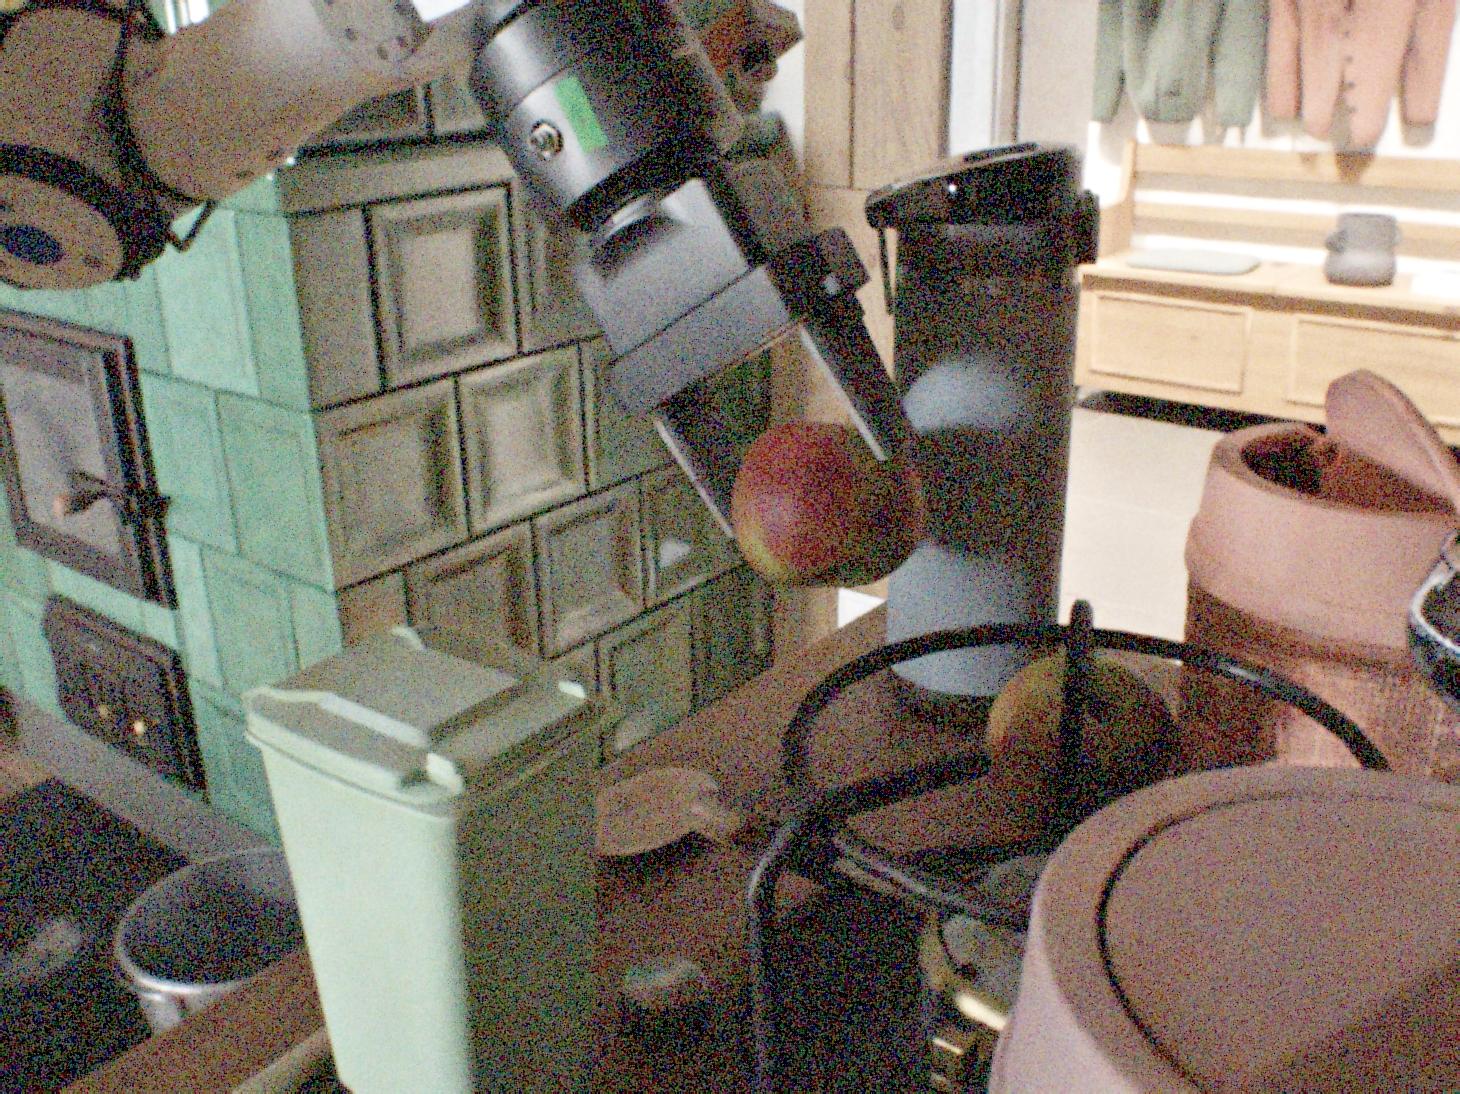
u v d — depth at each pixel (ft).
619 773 1.968
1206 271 12.894
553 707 1.173
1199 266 12.937
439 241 5.139
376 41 1.883
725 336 1.680
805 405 6.827
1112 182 14.571
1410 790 0.868
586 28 1.619
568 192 1.665
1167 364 13.351
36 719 7.503
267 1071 1.359
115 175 2.022
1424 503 1.560
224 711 5.924
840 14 6.060
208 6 4.873
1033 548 1.964
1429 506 1.550
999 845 1.688
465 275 5.271
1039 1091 0.715
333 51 1.828
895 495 1.688
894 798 1.176
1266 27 13.153
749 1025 1.395
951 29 5.853
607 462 6.125
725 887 1.705
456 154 4.980
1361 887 0.776
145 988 4.827
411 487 5.283
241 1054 1.437
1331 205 13.268
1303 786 0.876
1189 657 1.465
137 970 4.807
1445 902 0.761
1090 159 14.646
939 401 1.898
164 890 5.312
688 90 1.654
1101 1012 0.681
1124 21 13.536
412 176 4.843
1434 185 12.507
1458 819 0.838
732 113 1.706
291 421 4.874
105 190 2.005
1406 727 1.499
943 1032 1.194
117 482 5.608
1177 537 10.709
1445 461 1.467
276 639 5.478
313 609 5.151
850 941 1.539
